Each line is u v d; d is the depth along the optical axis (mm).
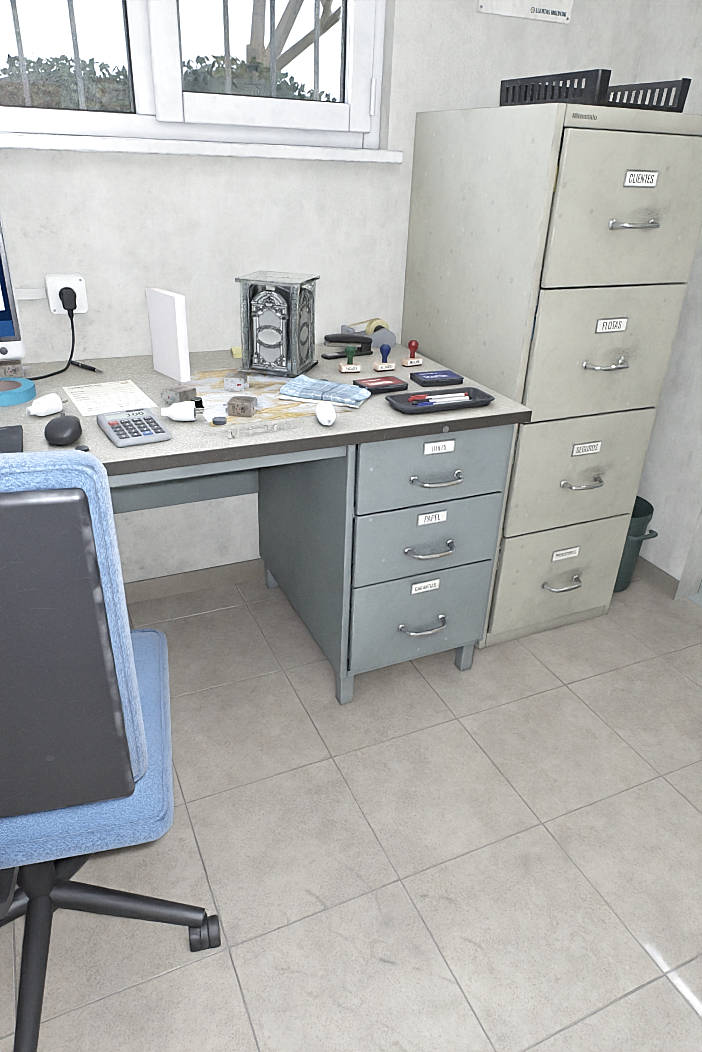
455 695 1812
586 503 1886
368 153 1806
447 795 1526
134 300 1764
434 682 1854
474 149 1640
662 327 1725
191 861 1362
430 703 1782
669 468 2187
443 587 1689
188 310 1829
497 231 1612
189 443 1285
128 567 2076
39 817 890
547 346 1605
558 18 1893
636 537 2123
